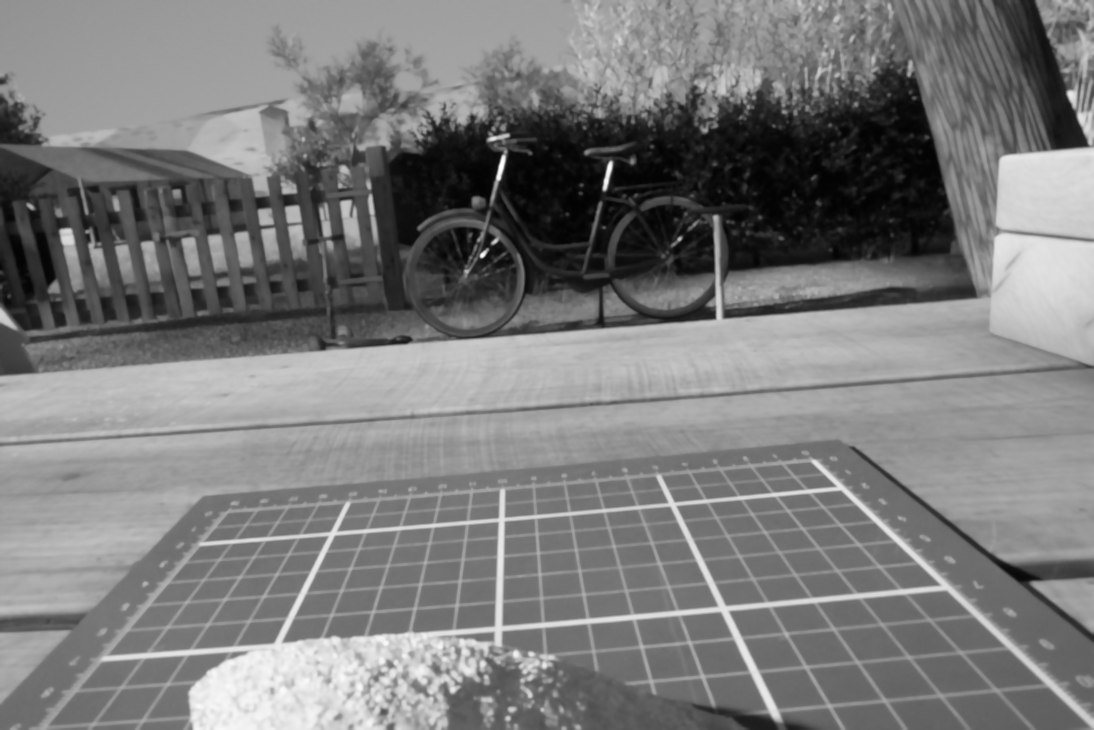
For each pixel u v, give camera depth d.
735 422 0.264
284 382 0.386
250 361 0.445
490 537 0.189
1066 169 0.287
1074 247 0.287
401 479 0.233
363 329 4.340
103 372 0.454
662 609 0.151
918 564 0.157
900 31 10.988
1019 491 0.192
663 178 5.182
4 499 0.256
